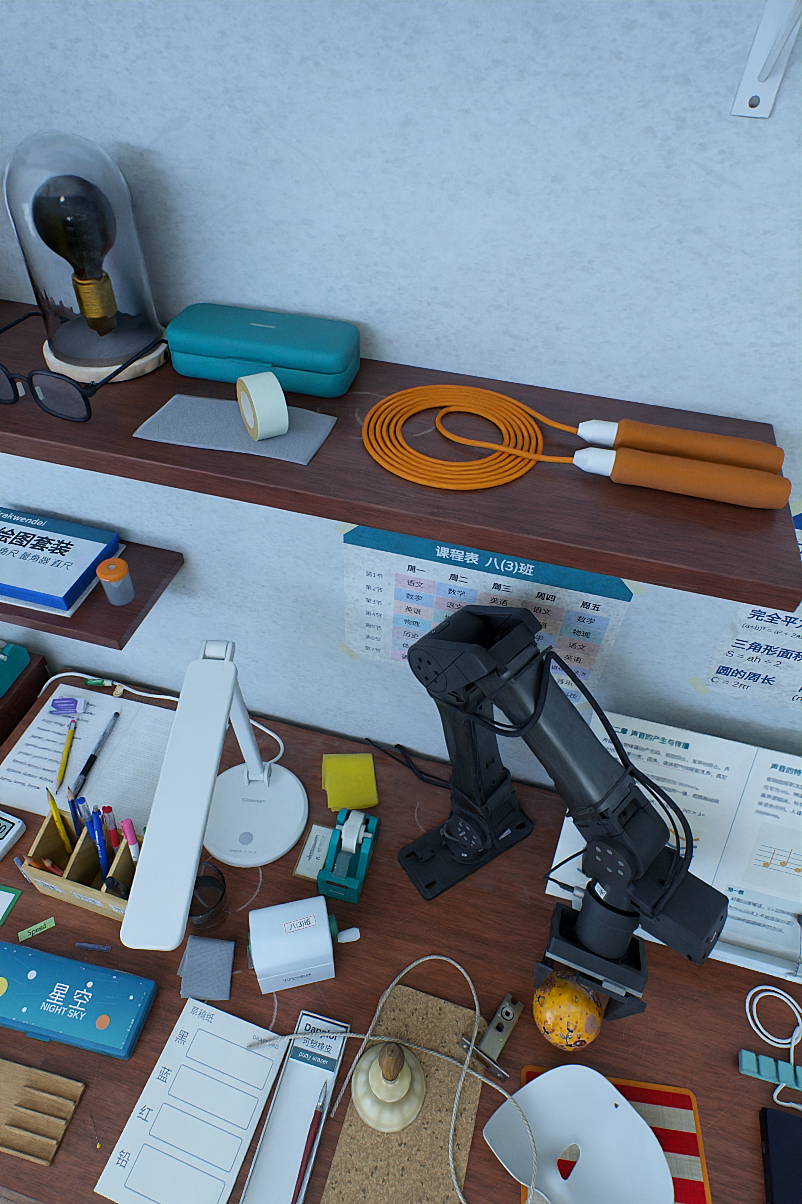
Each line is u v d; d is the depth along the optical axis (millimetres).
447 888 929
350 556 834
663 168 491
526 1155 727
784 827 812
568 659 857
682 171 489
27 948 842
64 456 544
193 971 846
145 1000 807
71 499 897
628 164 495
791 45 427
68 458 545
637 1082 786
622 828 654
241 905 910
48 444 540
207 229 607
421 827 994
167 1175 715
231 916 900
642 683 853
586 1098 755
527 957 877
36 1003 801
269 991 833
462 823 864
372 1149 736
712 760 811
